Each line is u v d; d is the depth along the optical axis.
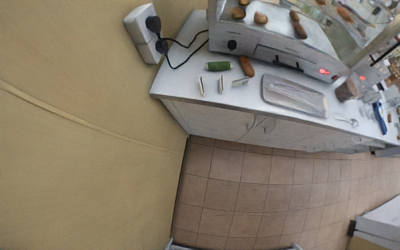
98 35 0.149
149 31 0.253
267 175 1.130
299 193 1.044
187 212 1.013
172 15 0.402
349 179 1.025
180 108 0.555
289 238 0.862
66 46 0.095
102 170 0.219
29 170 0.053
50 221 0.061
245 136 0.855
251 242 0.885
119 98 0.266
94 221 0.161
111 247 0.186
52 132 0.098
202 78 0.416
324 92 0.413
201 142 1.242
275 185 1.092
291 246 0.816
